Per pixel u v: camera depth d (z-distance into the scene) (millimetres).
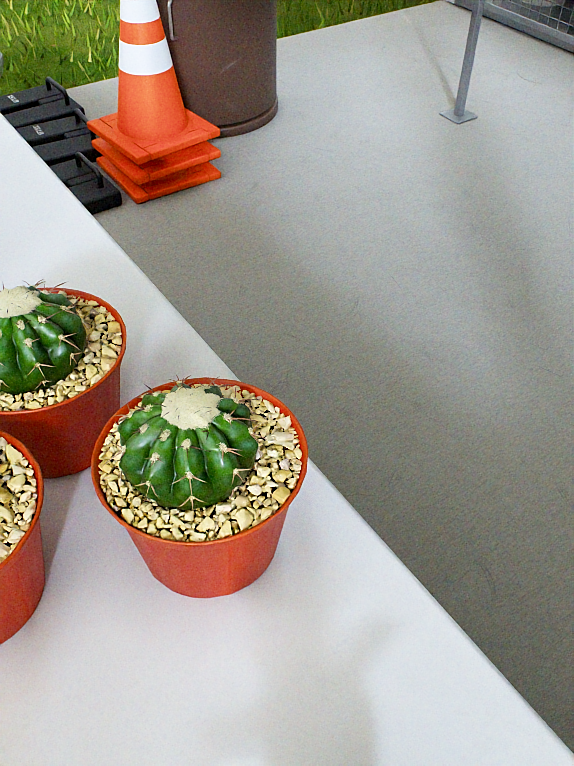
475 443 1438
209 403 335
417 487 1360
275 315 1706
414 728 339
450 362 1601
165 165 2029
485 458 1411
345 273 1825
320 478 441
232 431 336
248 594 386
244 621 375
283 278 1807
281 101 2516
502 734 338
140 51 1869
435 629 373
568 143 2327
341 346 1633
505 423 1476
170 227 1960
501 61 2789
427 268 1844
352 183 2134
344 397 1522
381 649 366
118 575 393
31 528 327
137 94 1931
